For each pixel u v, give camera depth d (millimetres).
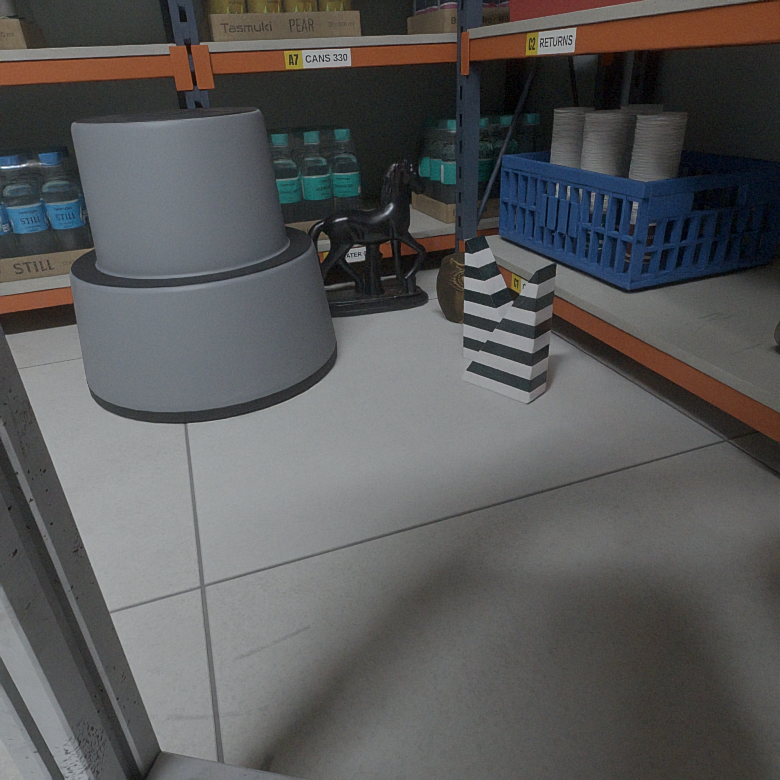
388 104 1673
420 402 894
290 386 914
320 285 975
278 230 918
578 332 1094
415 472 740
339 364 1023
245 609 562
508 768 425
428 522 659
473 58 1108
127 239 817
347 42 1152
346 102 1634
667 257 947
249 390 873
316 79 1585
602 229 961
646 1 706
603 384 917
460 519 660
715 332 801
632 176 957
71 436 854
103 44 1401
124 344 834
